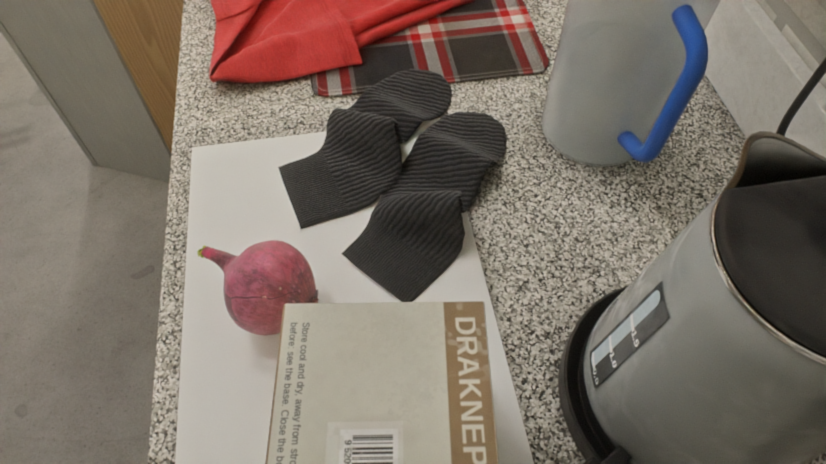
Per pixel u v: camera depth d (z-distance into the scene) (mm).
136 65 1385
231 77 626
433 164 571
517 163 588
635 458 392
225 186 567
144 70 1417
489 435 311
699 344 301
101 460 1292
